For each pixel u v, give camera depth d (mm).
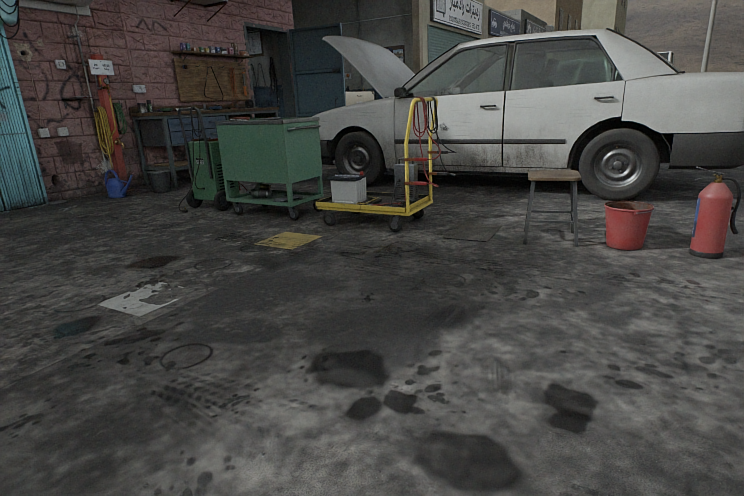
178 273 2745
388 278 2522
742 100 3512
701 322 1908
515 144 4284
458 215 3802
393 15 12570
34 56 4877
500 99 4260
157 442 1361
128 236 3608
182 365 1758
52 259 3123
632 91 3768
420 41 12455
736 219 3331
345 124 5124
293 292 2392
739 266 2477
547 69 4983
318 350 1817
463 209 3995
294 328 2004
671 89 3651
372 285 2437
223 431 1391
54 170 5144
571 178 2814
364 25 13049
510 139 4289
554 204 4023
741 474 1165
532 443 1289
